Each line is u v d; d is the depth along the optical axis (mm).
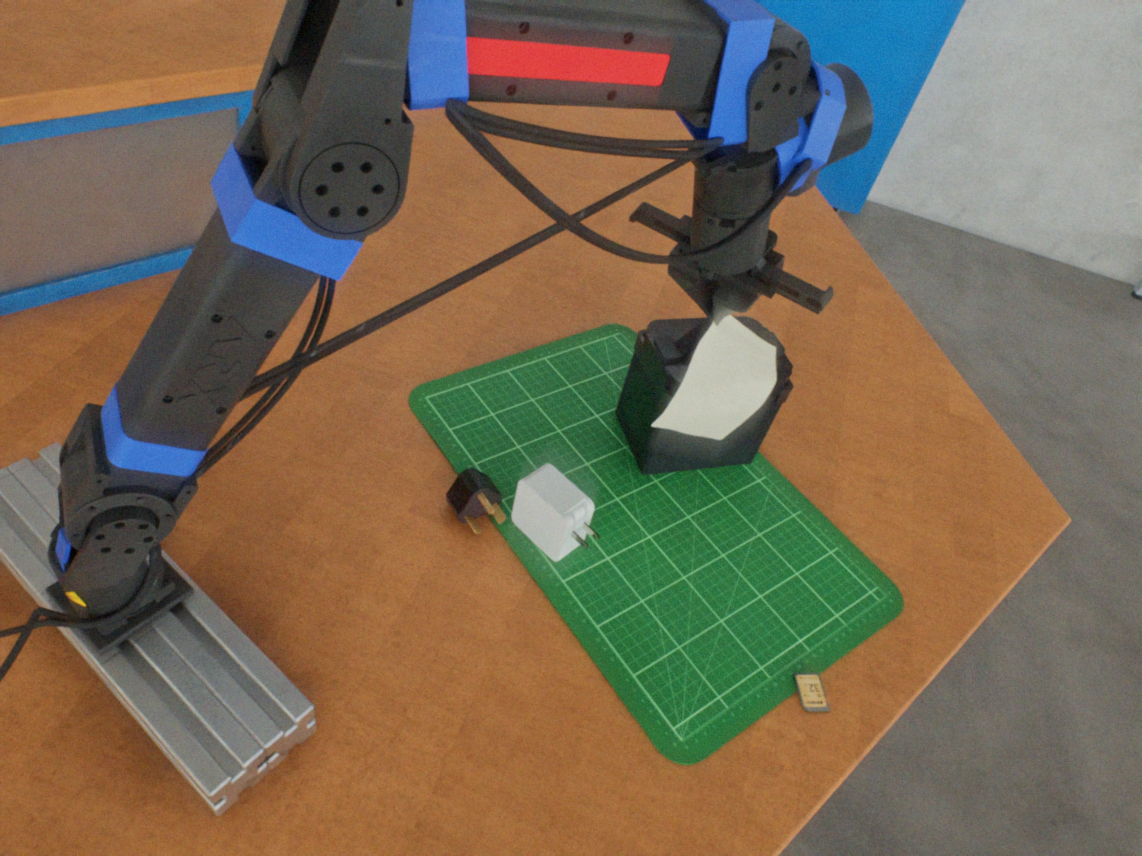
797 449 846
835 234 1198
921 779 1537
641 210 635
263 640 597
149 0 837
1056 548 2043
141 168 791
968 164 3075
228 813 511
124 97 712
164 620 553
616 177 1208
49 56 715
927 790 1523
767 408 752
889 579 738
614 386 864
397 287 926
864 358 985
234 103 805
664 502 758
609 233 1090
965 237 3201
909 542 779
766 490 792
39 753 517
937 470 861
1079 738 1660
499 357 870
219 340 418
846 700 644
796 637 676
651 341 729
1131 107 2778
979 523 814
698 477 789
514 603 656
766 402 744
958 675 1720
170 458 460
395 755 554
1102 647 1841
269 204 373
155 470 461
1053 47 2742
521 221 1074
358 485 714
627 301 985
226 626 557
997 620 1845
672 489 772
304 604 623
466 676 604
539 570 680
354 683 585
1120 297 3064
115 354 776
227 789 494
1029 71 2811
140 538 477
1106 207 3009
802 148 505
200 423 452
